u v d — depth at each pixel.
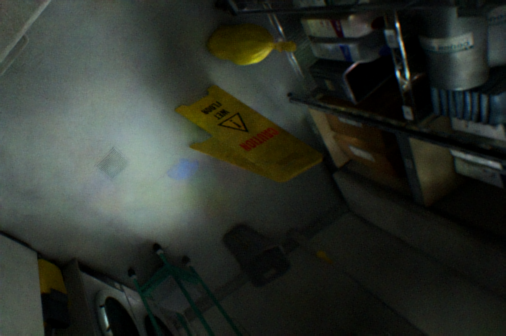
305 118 1.707
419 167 1.259
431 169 1.285
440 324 1.562
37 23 1.162
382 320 1.721
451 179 1.359
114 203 1.746
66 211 1.702
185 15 1.263
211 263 2.282
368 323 1.755
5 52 0.346
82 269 1.882
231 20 1.316
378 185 1.640
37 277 1.505
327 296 1.963
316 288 2.029
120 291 2.039
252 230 2.029
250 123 1.214
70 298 1.727
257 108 1.599
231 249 2.032
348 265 1.976
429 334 1.570
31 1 0.323
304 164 1.002
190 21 1.281
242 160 1.247
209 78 1.444
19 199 1.589
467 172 1.273
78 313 1.610
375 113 1.280
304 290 2.071
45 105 1.344
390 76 1.237
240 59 1.216
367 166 1.747
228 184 1.862
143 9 1.216
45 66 1.254
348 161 1.850
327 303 1.942
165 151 1.623
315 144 1.835
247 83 1.504
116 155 1.564
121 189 1.701
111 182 1.659
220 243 2.170
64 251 1.873
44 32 1.185
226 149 1.392
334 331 1.842
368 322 1.758
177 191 1.802
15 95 1.293
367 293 1.832
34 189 1.575
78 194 1.655
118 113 1.442
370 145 1.516
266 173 1.094
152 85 1.401
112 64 1.309
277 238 2.289
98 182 1.640
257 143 1.140
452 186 1.393
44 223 1.715
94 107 1.399
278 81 1.536
